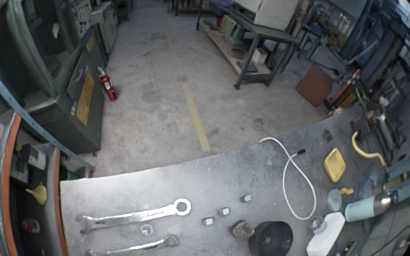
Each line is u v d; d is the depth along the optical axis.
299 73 2.307
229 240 0.261
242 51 1.860
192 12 3.350
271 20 1.179
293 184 0.343
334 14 5.447
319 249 0.186
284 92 1.889
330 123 0.498
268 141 0.411
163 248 0.240
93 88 1.170
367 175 0.362
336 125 0.499
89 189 0.281
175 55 2.023
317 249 0.192
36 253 0.224
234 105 1.620
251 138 1.417
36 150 0.469
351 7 5.146
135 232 0.250
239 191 0.327
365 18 2.123
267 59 1.986
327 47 4.476
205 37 2.463
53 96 0.567
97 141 1.127
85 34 1.030
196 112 1.508
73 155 0.785
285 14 1.114
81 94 0.919
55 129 0.738
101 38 1.560
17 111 0.311
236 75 1.921
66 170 0.822
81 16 0.865
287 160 0.383
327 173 0.367
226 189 0.327
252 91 1.788
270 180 0.347
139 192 0.301
